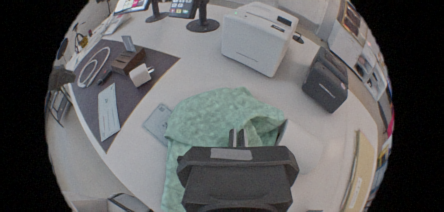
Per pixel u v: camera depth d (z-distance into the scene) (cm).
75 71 37.6
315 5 142.5
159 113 28.7
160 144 26.0
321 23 169.3
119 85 32.0
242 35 27.9
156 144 25.9
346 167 26.6
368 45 87.3
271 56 28.1
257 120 21.9
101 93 30.6
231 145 16.2
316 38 194.8
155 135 26.6
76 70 37.8
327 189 22.0
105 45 43.2
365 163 24.5
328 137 27.6
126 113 28.5
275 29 23.7
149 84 32.1
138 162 24.1
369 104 136.9
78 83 32.9
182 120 23.2
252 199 8.5
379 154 91.0
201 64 35.2
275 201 8.4
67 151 83.2
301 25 206.7
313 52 42.7
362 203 16.2
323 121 29.5
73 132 96.3
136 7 30.4
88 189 72.8
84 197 12.8
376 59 75.6
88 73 35.3
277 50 26.0
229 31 28.7
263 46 27.3
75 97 30.4
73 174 73.2
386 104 113.8
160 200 21.3
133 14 58.4
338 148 26.3
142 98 30.3
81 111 28.0
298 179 23.6
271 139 22.7
